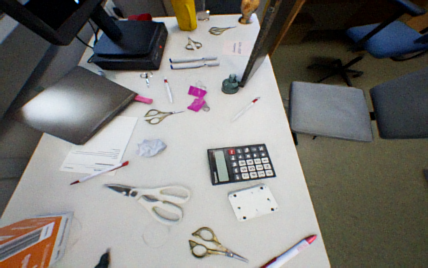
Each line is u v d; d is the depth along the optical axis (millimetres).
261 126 299
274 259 205
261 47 208
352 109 603
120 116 316
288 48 1418
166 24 460
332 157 955
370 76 1241
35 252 185
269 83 347
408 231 777
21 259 172
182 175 261
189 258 211
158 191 241
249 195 232
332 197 855
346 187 876
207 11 431
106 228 229
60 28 201
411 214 809
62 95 278
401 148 969
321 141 1004
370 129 573
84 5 232
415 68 1266
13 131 275
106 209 241
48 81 337
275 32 236
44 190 256
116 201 246
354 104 612
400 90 520
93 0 247
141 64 345
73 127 275
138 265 209
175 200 234
